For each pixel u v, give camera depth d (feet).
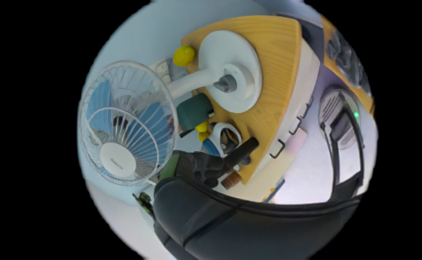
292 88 0.392
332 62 0.483
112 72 0.359
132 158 0.304
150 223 1.251
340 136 1.090
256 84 0.486
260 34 0.291
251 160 1.147
